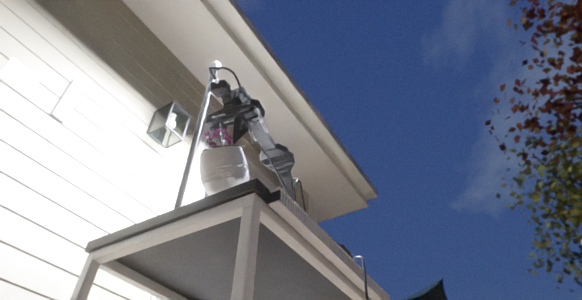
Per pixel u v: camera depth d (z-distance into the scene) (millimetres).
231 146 1024
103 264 1127
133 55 2290
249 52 2716
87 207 1694
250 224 848
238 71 2737
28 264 1411
